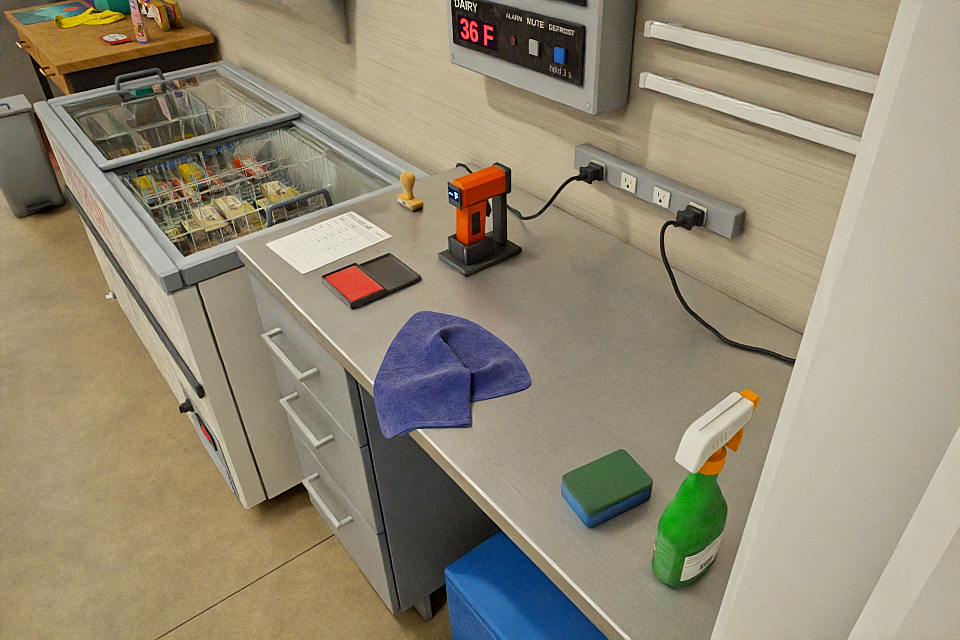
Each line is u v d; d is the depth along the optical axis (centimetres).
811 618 18.7
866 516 15.9
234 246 150.3
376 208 149.3
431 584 162.4
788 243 106.4
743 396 66.8
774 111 97.8
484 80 150.9
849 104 90.8
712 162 111.8
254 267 133.7
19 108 325.8
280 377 156.1
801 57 91.5
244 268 153.7
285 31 223.6
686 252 123.8
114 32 282.1
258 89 236.5
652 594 75.2
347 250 135.4
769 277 111.6
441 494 148.3
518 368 105.6
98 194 174.8
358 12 182.2
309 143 207.3
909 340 13.5
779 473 17.6
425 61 166.2
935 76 11.3
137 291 192.7
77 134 208.9
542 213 145.2
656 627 72.1
